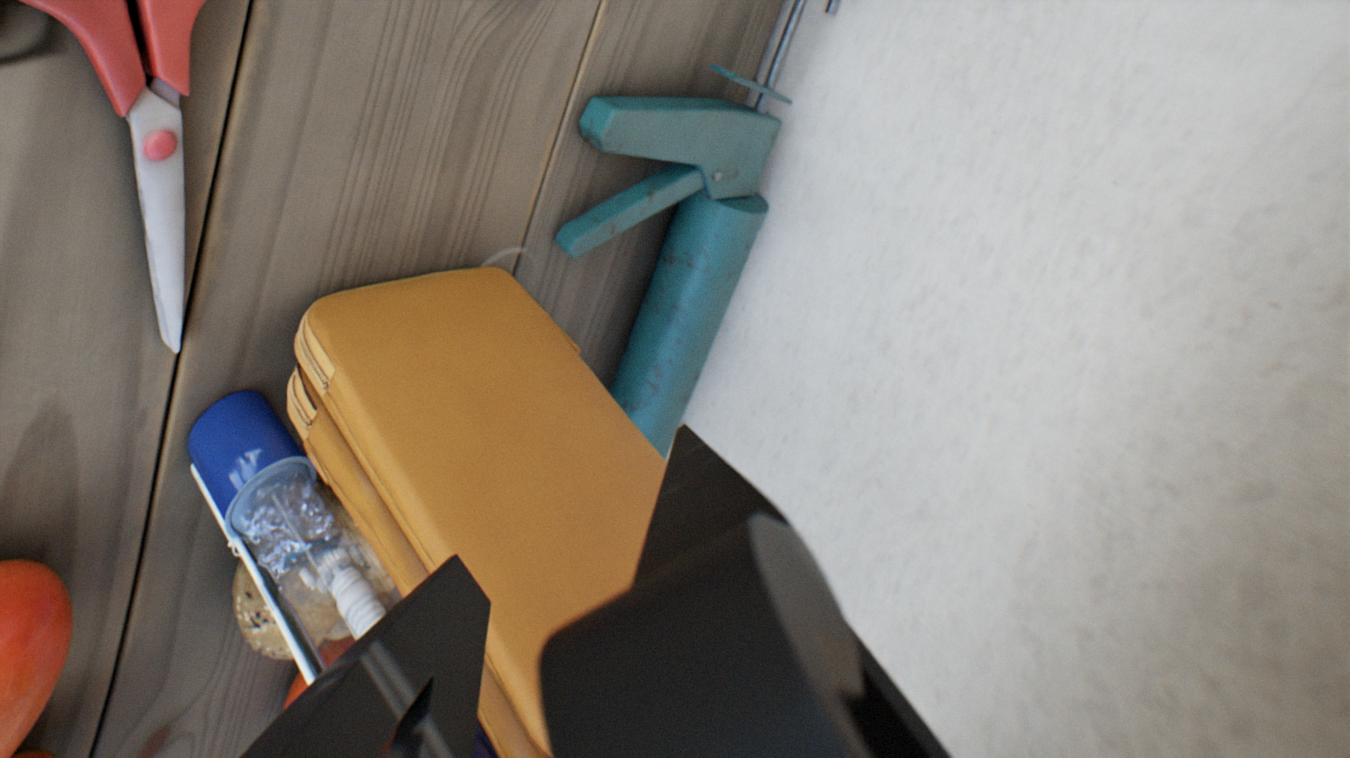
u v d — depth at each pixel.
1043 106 0.438
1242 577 0.397
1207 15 0.392
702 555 0.056
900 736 0.076
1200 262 0.393
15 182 0.249
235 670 0.422
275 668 0.446
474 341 0.356
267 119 0.301
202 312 0.316
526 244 0.447
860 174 0.511
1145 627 0.417
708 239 0.506
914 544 0.481
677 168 0.485
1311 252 0.375
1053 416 0.432
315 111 0.315
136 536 0.338
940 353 0.473
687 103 0.463
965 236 0.465
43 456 0.293
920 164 0.485
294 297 0.346
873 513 0.498
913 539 0.481
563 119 0.427
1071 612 0.433
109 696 0.369
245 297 0.328
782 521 0.069
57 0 0.226
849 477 0.510
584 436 0.334
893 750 0.076
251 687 0.437
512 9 0.366
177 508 0.348
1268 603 0.394
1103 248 0.417
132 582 0.348
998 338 0.451
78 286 0.276
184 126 0.280
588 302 0.519
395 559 0.277
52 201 0.259
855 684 0.058
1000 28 0.454
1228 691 0.406
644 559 0.081
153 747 0.400
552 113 0.417
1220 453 0.395
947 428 0.469
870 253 0.505
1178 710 0.416
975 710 0.465
